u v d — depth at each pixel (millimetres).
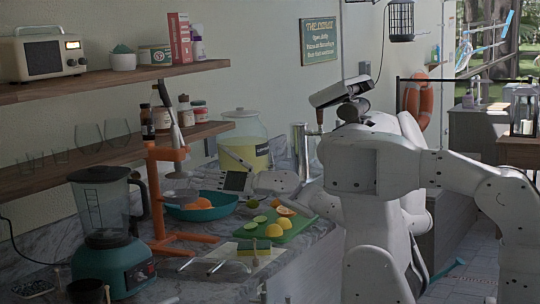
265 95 3199
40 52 1794
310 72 3617
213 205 2546
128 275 1755
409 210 1574
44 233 2017
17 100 1625
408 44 5106
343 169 1187
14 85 1774
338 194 1204
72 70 1916
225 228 2328
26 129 1953
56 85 1731
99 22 2177
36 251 1996
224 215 2369
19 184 1681
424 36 5408
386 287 1408
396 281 1396
